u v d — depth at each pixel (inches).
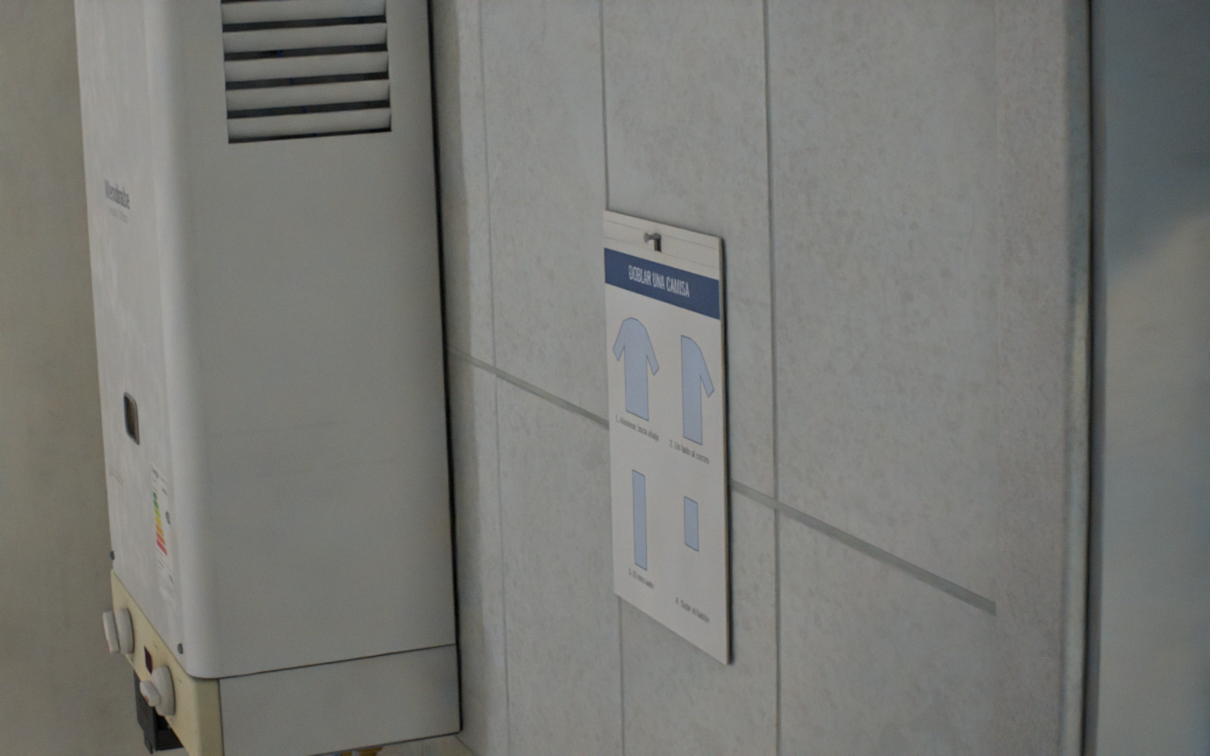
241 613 59.35
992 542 34.51
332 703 60.65
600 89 48.59
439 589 61.15
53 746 76.78
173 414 58.59
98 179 66.42
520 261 54.46
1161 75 30.91
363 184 59.02
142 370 62.03
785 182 40.47
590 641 52.07
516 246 54.65
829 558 40.00
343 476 59.83
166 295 58.11
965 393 34.98
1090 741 32.13
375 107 64.63
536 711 56.16
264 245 58.33
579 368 51.26
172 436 58.78
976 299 34.43
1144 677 32.15
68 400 75.50
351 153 58.80
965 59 34.12
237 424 58.68
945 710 36.29
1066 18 30.58
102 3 63.21
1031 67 31.49
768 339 41.71
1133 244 31.09
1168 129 31.07
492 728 59.71
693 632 45.81
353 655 60.55
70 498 75.93
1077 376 31.32
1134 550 31.78
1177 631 32.26
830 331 39.27
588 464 51.24
